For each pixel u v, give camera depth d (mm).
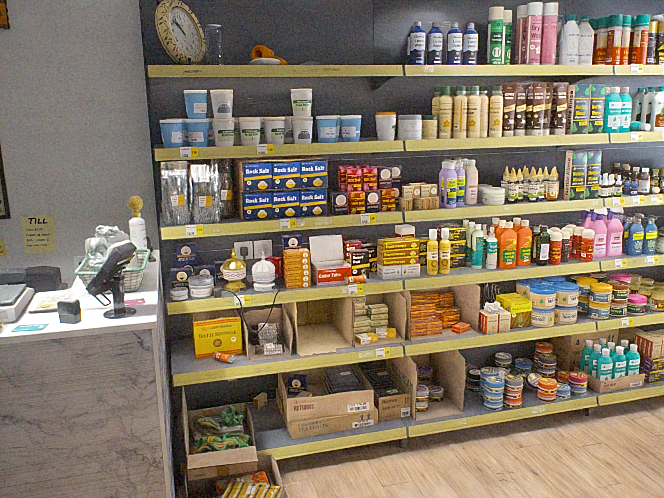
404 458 2724
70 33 2544
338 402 2685
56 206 2672
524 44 2679
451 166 2625
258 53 2403
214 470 2376
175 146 2306
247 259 2837
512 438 2870
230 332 2621
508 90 2670
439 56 2546
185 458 2523
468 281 2714
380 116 2505
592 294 2977
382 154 2903
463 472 2613
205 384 2912
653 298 3081
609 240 2993
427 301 2895
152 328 1736
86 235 2731
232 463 2249
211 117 2659
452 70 2508
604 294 2943
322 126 2451
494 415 2839
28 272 2555
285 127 2527
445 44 2870
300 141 2430
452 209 2636
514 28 2944
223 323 2605
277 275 2701
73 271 2749
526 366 3263
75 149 2644
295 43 2687
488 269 2799
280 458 2577
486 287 3074
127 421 1776
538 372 3132
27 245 2674
